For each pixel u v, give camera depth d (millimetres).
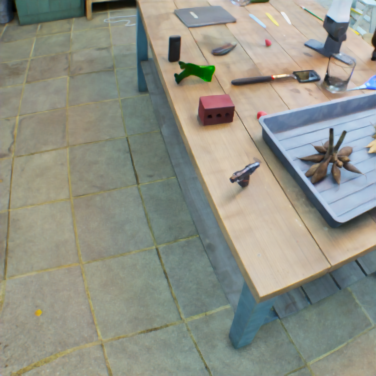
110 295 1055
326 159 744
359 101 971
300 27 1367
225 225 593
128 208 1383
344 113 956
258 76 966
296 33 1310
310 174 729
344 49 1310
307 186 657
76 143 1549
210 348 1032
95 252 1167
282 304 1028
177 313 1101
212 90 889
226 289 1018
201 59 993
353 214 627
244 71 1002
